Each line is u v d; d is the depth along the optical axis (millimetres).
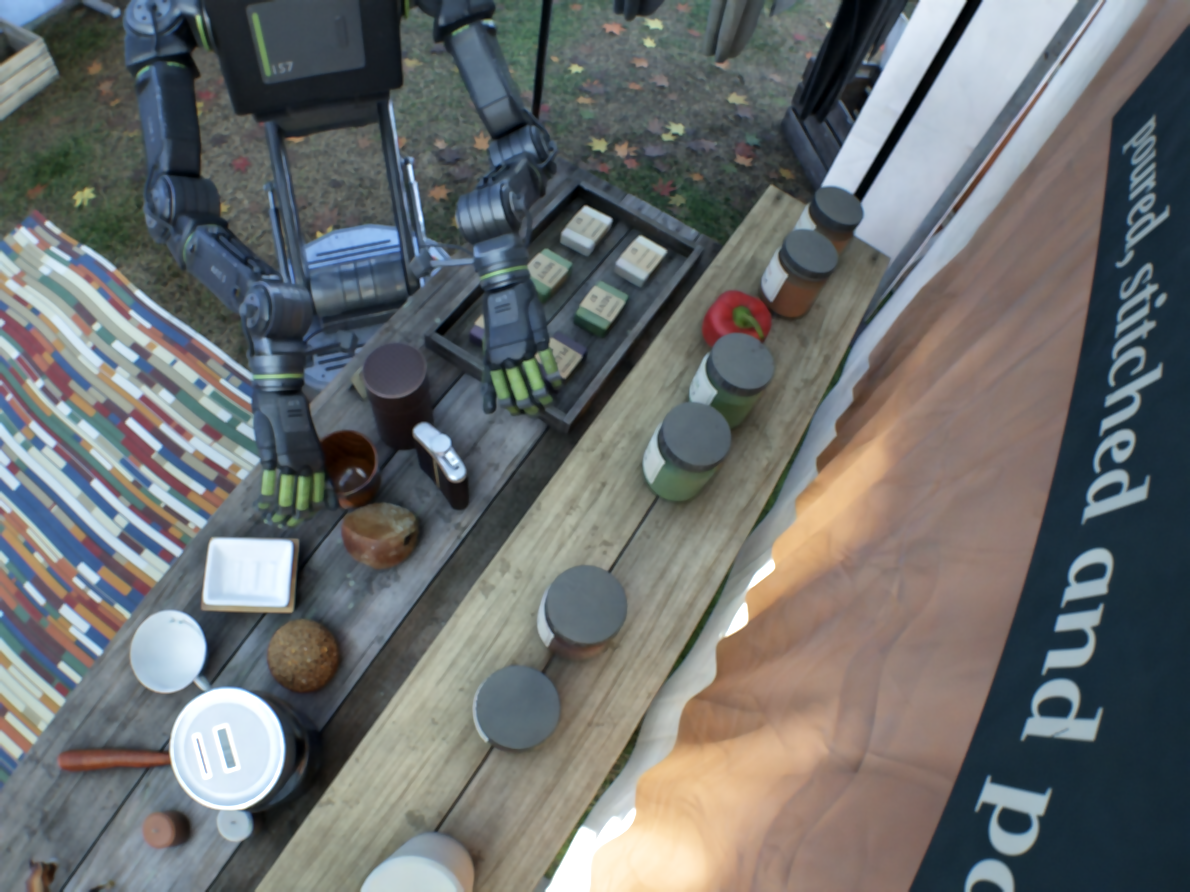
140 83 812
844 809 396
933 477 631
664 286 1158
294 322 729
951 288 953
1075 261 523
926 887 215
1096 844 156
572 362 1039
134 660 750
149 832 689
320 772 797
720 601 1690
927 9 1303
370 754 639
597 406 1058
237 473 1689
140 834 724
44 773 727
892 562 580
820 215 889
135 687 795
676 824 701
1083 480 277
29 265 1840
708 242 1228
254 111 987
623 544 765
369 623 882
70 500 1584
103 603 1501
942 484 599
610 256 1168
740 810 537
